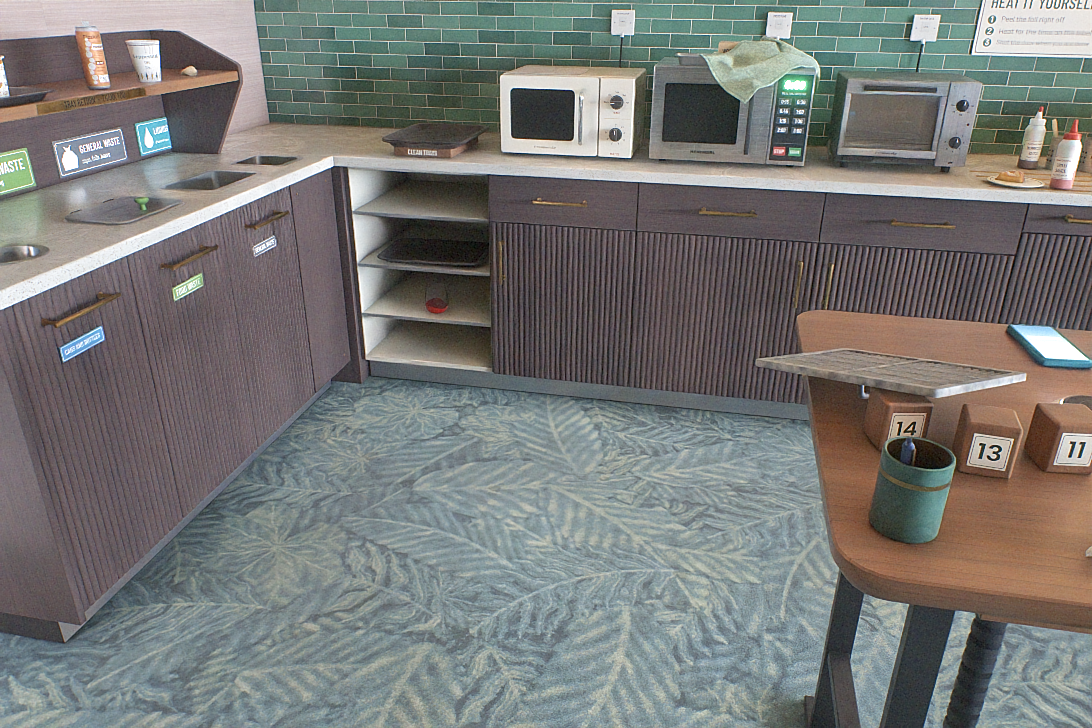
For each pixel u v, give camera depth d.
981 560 0.873
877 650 1.984
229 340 2.408
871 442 1.100
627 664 1.935
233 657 1.943
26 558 1.862
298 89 3.448
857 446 1.090
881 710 1.818
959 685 1.167
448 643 1.991
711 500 2.560
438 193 3.275
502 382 3.235
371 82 3.373
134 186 2.402
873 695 1.857
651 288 2.873
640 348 2.974
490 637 2.011
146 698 1.829
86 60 2.167
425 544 2.344
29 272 1.680
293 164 2.720
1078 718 1.803
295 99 3.469
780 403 3.030
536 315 3.004
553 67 3.016
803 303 2.784
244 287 2.462
